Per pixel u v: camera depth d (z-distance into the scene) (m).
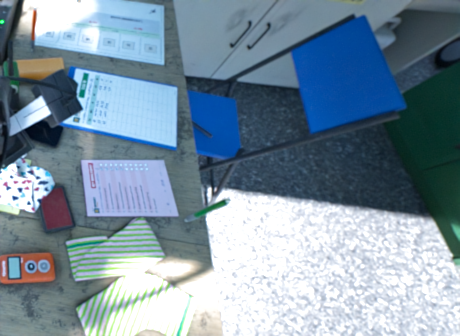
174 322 0.497
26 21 0.875
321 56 0.850
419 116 1.451
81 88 0.742
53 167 0.643
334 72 0.802
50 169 0.640
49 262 0.521
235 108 1.115
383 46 1.491
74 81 0.737
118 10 0.894
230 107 1.117
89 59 0.799
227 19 1.373
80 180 0.628
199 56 1.581
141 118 0.698
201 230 0.576
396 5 1.207
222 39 1.469
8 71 0.599
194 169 0.639
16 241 0.567
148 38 0.834
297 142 0.809
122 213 0.590
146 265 0.541
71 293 0.523
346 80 0.769
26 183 0.613
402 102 0.656
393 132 1.570
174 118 0.697
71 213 0.582
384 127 1.615
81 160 0.647
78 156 0.656
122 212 0.591
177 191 0.615
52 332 0.494
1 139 0.367
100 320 0.491
